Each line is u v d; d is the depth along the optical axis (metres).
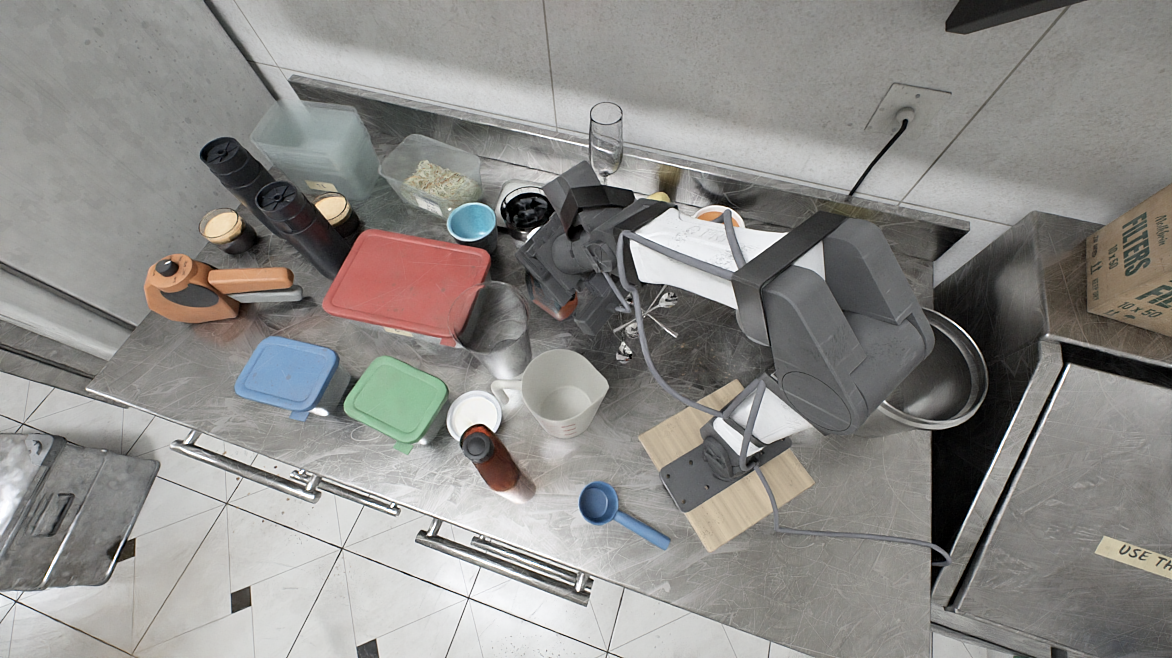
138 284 0.881
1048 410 0.617
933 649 1.308
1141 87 0.549
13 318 0.856
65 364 1.333
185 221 0.931
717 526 0.633
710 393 0.731
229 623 1.366
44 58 0.680
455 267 0.756
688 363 0.754
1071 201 0.697
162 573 1.427
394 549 1.445
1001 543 0.648
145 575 1.425
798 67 0.651
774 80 0.677
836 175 0.784
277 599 1.391
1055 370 0.609
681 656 1.311
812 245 0.297
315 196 0.924
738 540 0.638
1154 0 0.482
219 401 0.739
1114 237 0.626
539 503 0.663
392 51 0.848
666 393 0.732
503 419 0.718
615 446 0.697
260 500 1.516
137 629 1.363
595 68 0.750
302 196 0.696
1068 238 0.678
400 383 0.670
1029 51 0.552
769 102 0.709
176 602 1.392
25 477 1.217
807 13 0.590
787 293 0.277
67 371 1.342
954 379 0.626
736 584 0.614
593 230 0.466
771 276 0.283
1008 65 0.571
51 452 1.250
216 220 0.844
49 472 1.247
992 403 0.672
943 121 0.653
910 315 0.308
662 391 0.733
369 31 0.825
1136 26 0.504
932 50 0.583
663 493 0.666
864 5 0.564
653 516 0.653
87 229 0.784
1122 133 0.597
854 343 0.289
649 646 1.322
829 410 0.311
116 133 0.785
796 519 0.648
